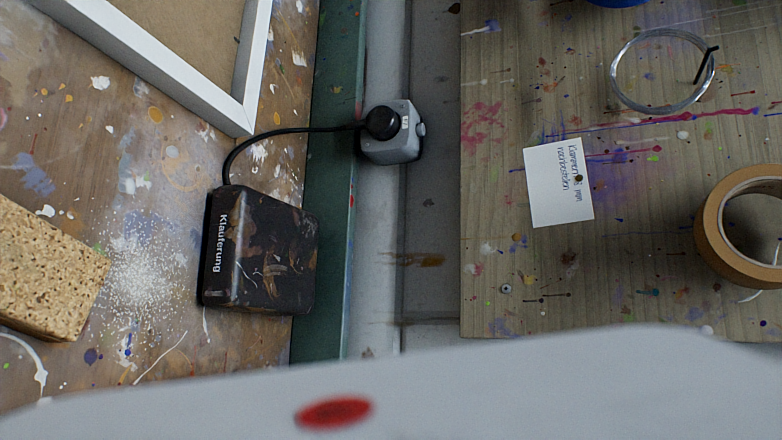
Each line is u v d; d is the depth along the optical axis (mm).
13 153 351
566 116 565
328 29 739
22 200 354
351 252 643
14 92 355
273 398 54
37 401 354
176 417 52
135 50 416
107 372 404
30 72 366
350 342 632
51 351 365
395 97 700
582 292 512
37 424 54
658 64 541
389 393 52
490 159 586
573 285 517
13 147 351
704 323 466
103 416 55
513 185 568
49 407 59
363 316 634
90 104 407
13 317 318
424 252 625
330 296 626
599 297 505
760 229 468
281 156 643
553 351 58
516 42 612
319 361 609
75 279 354
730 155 493
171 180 477
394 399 50
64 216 381
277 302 537
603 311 500
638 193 516
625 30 565
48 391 361
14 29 358
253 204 510
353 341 630
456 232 616
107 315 407
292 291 562
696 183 498
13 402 340
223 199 501
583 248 523
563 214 538
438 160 650
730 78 511
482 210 574
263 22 579
